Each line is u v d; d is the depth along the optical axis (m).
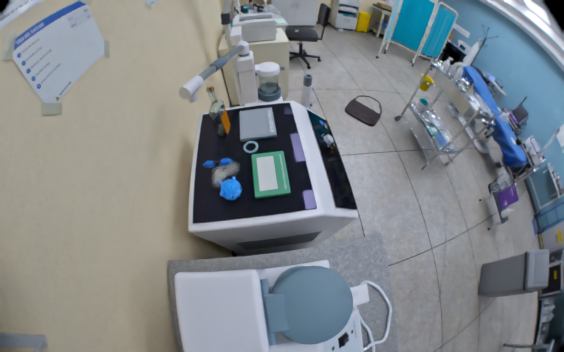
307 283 0.221
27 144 0.080
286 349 0.211
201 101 0.900
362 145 1.649
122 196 0.306
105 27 0.173
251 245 0.739
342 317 0.199
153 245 0.392
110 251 0.242
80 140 0.190
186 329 0.184
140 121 0.379
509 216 1.203
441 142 1.278
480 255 1.087
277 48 1.333
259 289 0.216
